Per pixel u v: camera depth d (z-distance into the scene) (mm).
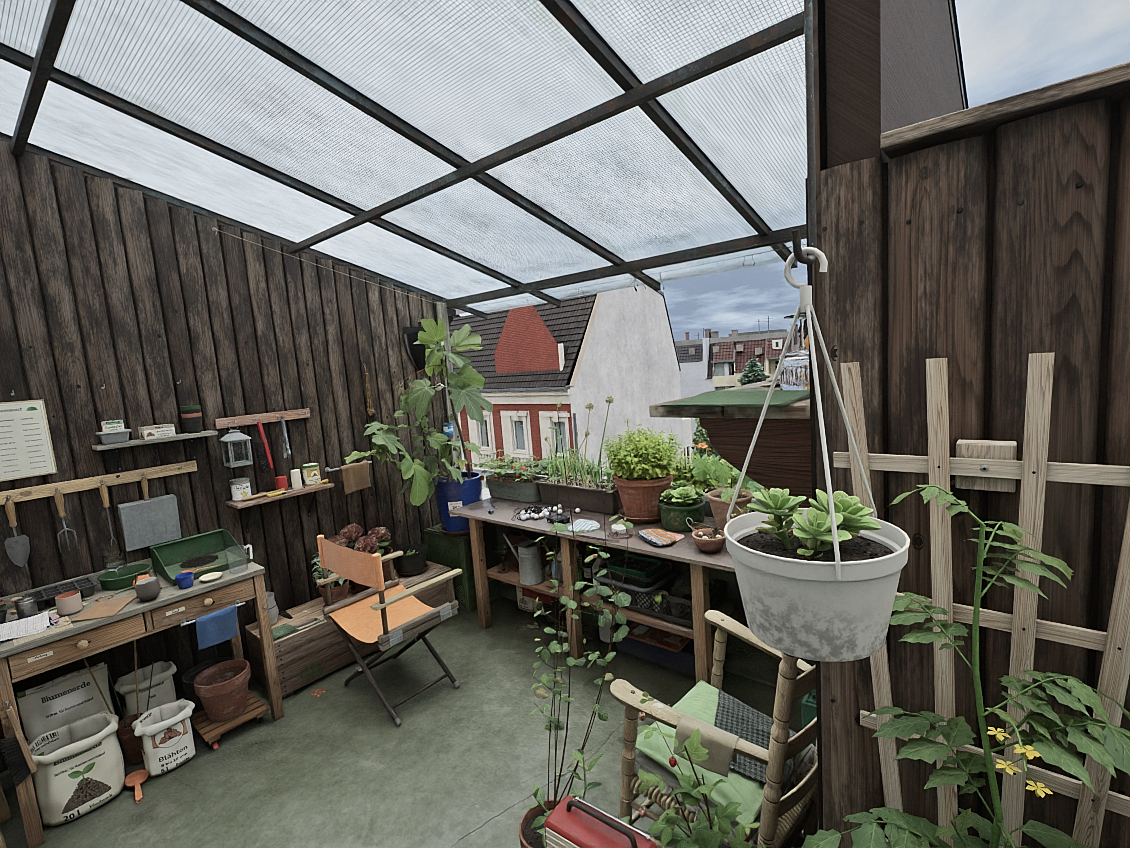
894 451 770
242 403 3100
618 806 2054
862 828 635
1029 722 580
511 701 2743
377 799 2176
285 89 1892
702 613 2439
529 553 3255
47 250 2467
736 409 930
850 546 590
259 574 2655
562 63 1647
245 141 2248
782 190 2229
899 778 784
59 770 2147
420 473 3563
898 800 785
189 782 2350
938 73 1182
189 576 2456
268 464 3130
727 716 1766
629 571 2855
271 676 2708
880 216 748
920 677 785
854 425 753
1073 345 632
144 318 2744
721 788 1524
